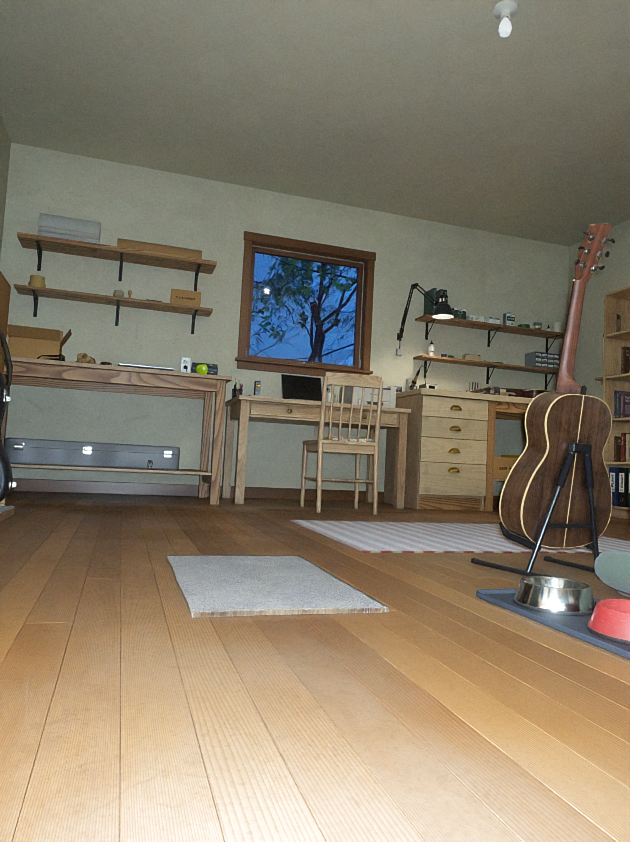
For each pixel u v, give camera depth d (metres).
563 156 4.229
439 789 0.607
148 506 3.626
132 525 2.652
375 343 5.227
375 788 0.602
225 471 4.687
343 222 5.195
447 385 5.420
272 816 0.547
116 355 4.573
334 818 0.548
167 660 0.944
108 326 4.566
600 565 1.596
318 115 3.880
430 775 0.633
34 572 1.555
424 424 4.578
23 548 1.911
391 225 5.333
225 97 3.736
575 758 0.688
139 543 2.139
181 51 3.330
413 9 2.938
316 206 5.127
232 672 0.906
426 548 2.347
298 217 5.073
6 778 0.587
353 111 3.816
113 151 4.481
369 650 1.047
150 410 4.628
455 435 4.654
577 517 1.956
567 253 5.898
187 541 2.249
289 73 3.473
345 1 2.909
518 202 4.988
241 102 3.780
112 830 0.515
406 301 5.339
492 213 5.228
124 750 0.653
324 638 1.104
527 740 0.727
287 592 1.427
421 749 0.690
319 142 4.208
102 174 4.610
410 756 0.673
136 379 3.925
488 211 5.191
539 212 5.160
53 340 3.945
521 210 5.138
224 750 0.665
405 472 4.773
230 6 2.979
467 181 4.669
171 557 1.827
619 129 3.865
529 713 0.809
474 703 0.834
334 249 5.136
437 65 3.338
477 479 4.693
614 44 3.107
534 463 1.892
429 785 0.613
